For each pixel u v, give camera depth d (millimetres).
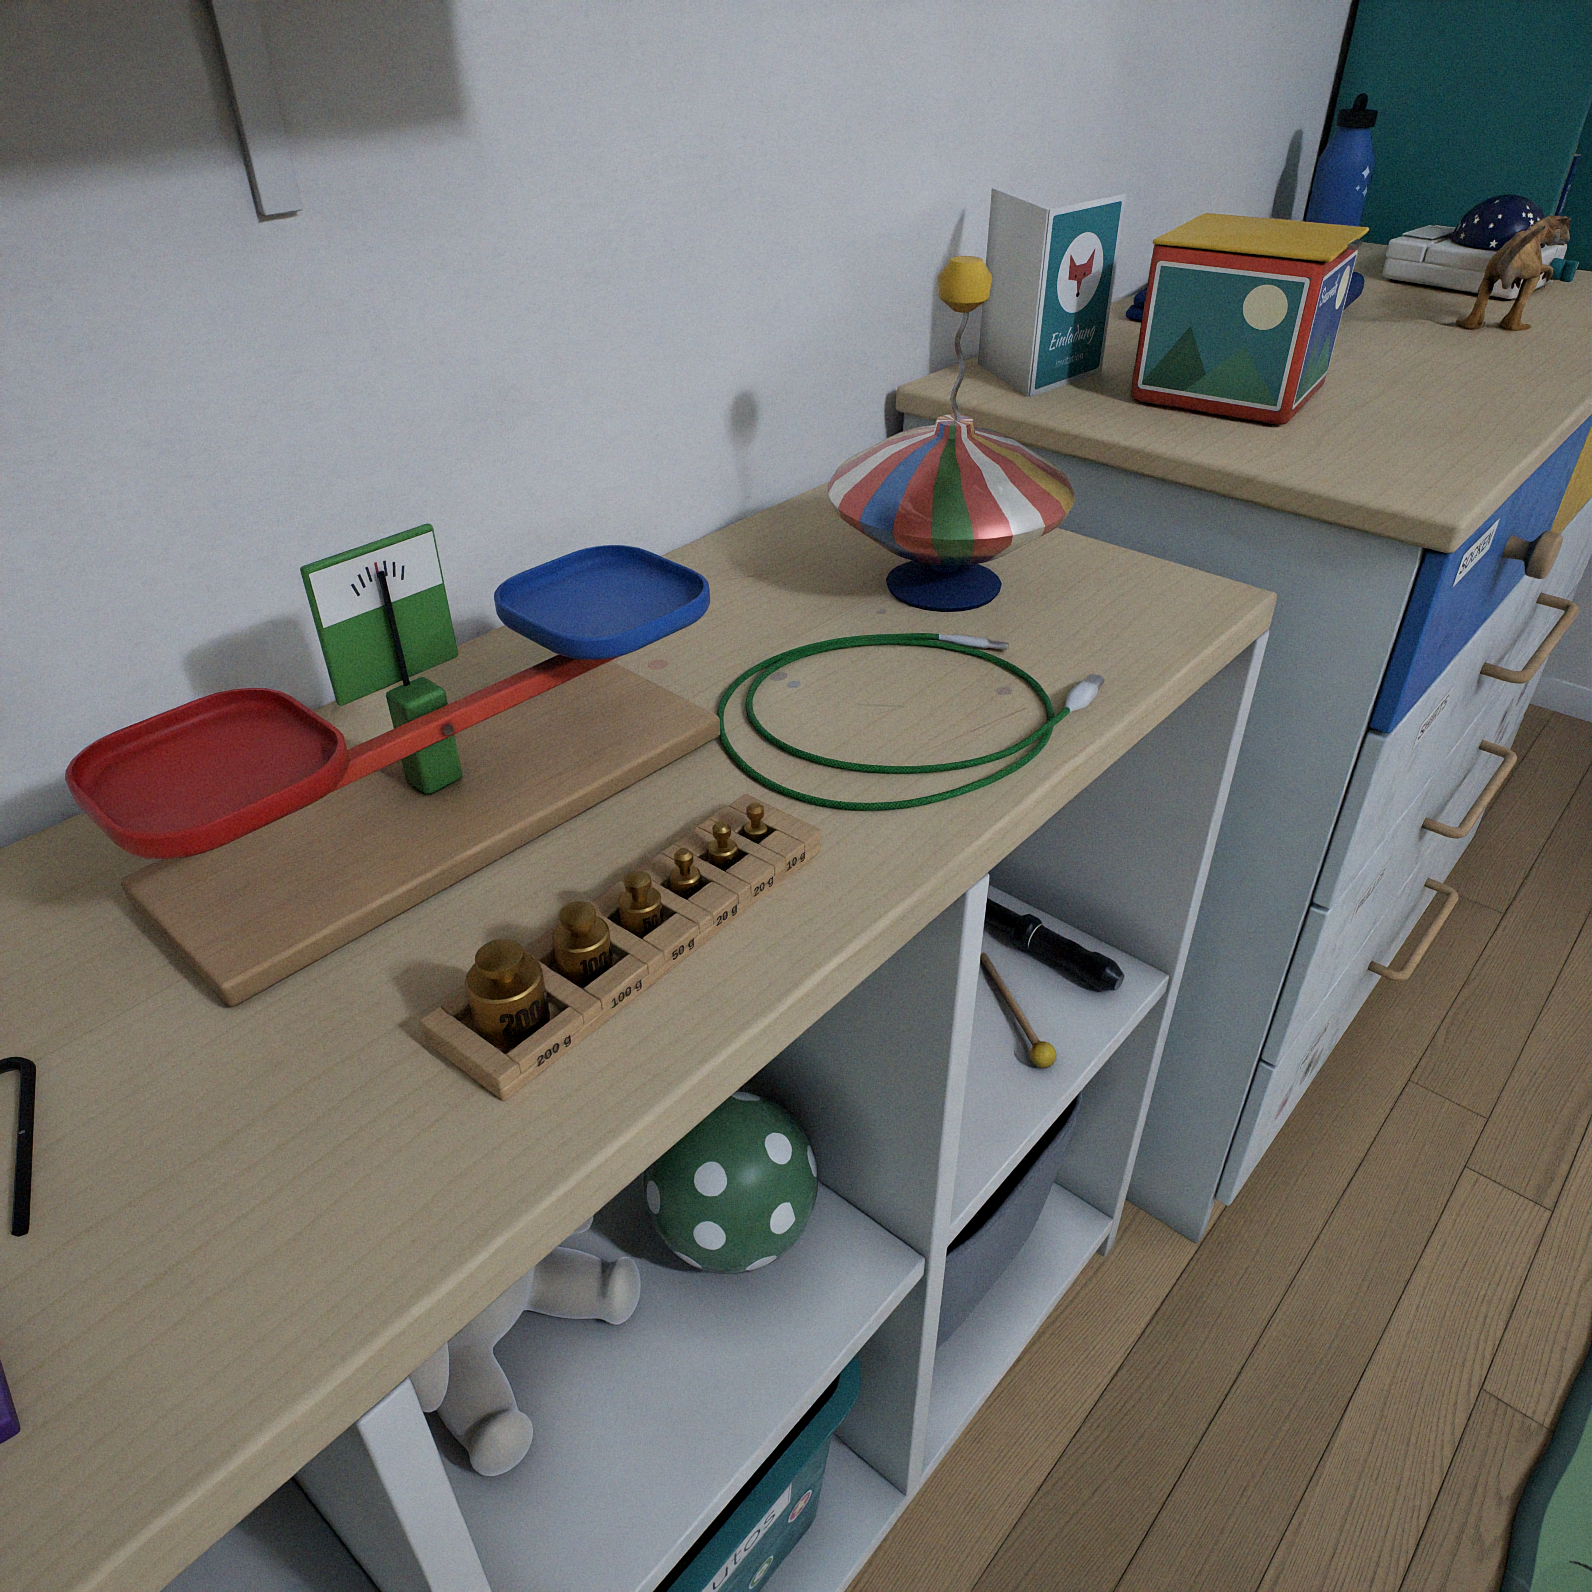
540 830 616
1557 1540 1068
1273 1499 1105
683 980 538
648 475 889
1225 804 962
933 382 1063
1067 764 677
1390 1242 1321
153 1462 369
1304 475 874
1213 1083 1194
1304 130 1531
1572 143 1404
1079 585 863
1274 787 996
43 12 514
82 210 552
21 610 598
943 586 837
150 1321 406
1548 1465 1119
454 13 648
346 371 679
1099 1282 1284
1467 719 1220
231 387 634
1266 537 903
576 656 604
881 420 1082
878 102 922
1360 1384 1192
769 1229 763
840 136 905
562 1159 459
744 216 863
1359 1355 1216
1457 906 1777
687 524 941
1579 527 1317
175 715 545
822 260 942
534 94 702
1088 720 714
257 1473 377
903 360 1072
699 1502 702
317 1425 390
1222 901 1085
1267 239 927
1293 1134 1441
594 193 759
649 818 637
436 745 613
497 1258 432
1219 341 944
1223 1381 1195
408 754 586
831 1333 787
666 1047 505
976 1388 1119
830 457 1046
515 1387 759
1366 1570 1056
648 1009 523
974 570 856
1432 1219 1345
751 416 949
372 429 705
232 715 559
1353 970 1298
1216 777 933
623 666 771
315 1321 406
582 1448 728
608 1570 673
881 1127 794
